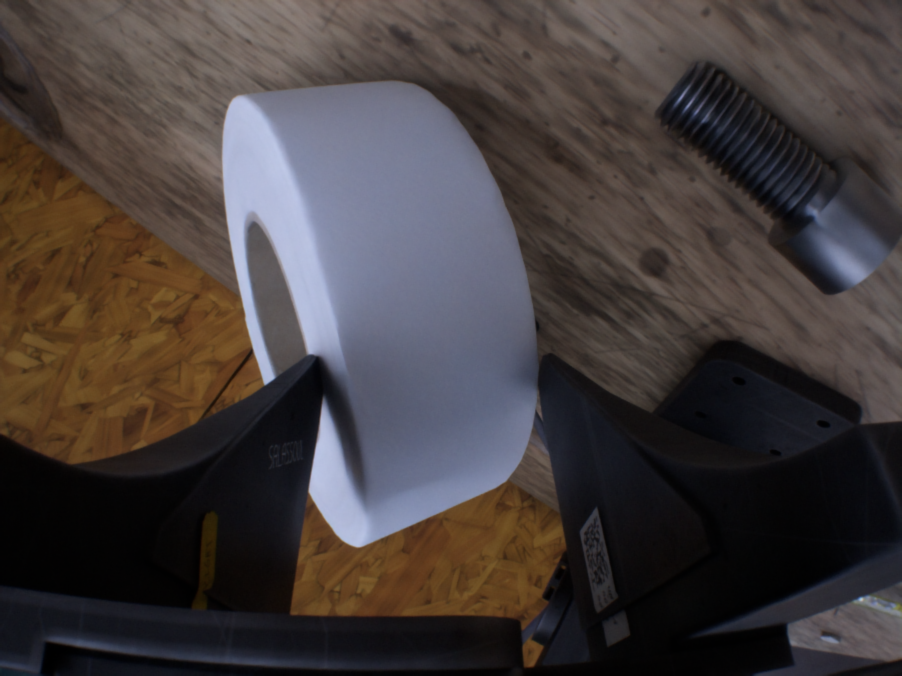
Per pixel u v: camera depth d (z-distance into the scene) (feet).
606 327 0.831
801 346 0.643
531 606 1.745
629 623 0.306
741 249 0.577
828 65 0.376
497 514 1.792
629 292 0.737
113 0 0.746
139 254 1.621
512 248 0.476
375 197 0.434
